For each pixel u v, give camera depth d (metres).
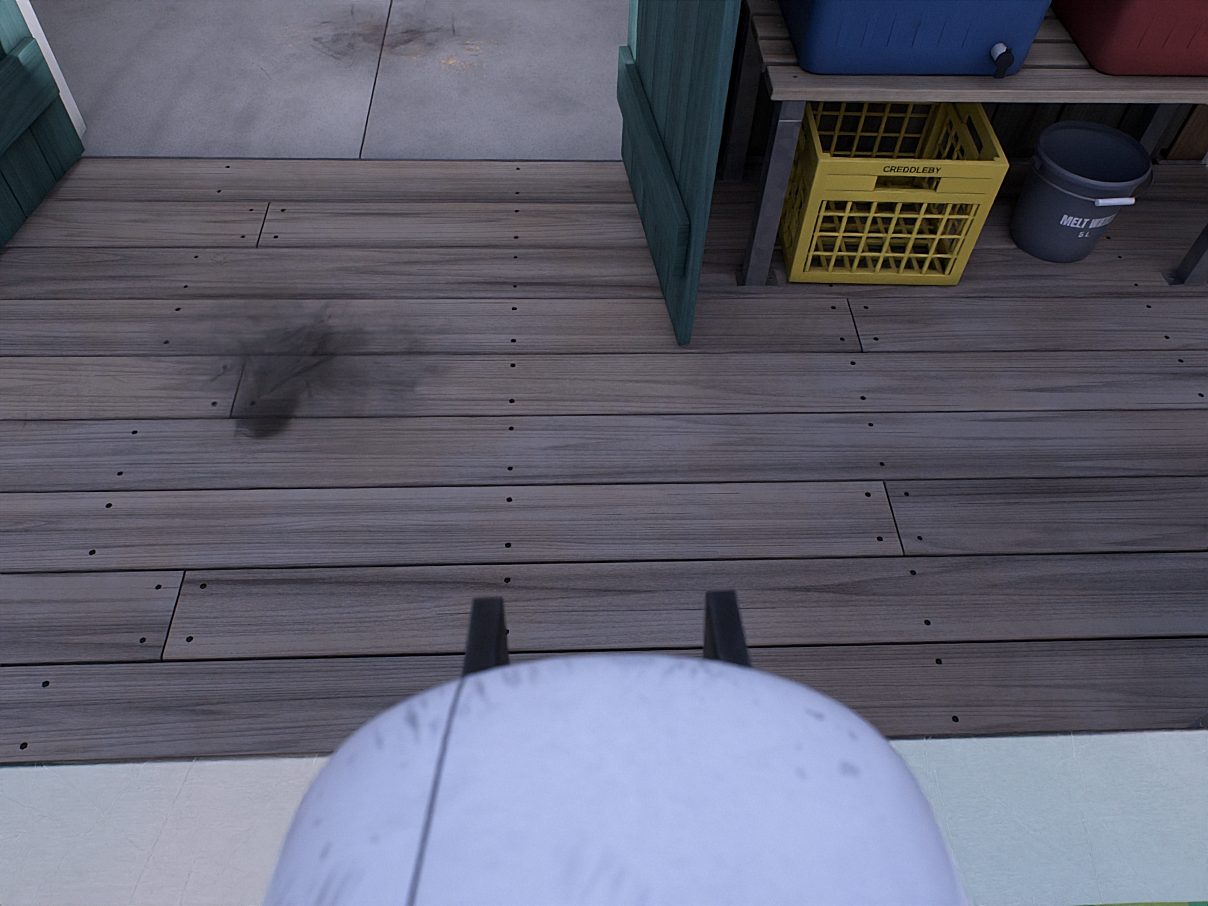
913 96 1.475
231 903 0.306
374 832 0.086
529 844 0.080
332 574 1.364
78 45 2.239
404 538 1.408
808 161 1.646
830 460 1.532
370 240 1.835
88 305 1.693
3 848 0.314
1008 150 2.078
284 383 1.593
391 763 0.093
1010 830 0.330
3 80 1.677
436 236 1.850
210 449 1.499
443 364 1.635
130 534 1.395
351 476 1.476
